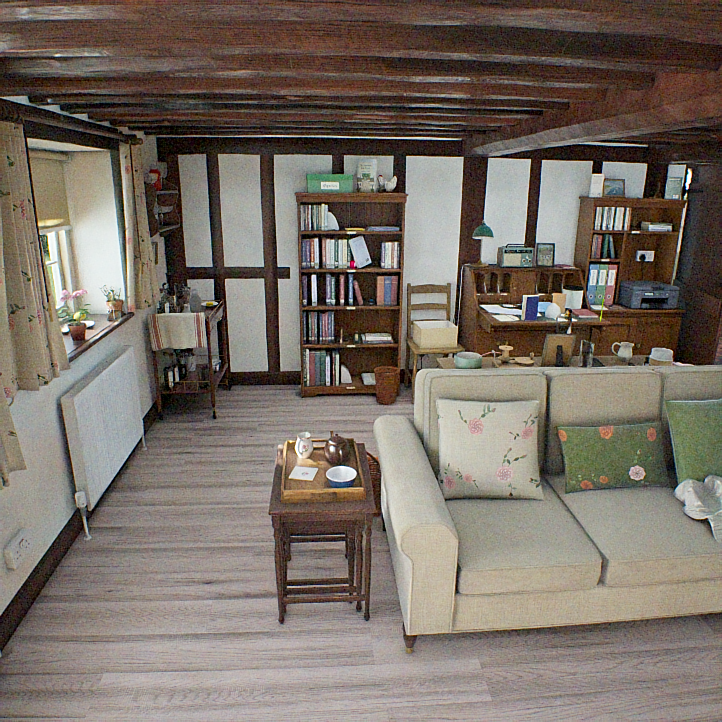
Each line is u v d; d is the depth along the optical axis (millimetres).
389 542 2514
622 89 1931
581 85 1881
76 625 2210
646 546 2042
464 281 4694
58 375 2334
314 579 2332
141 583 2466
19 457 1989
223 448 3761
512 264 4572
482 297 4611
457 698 1918
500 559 1982
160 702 1882
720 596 2080
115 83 2036
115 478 3343
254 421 4193
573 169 4569
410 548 1894
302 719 1834
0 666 1993
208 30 1412
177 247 4528
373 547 2750
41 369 2215
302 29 1430
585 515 2245
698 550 2023
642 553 2012
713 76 1555
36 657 2044
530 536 2094
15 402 2243
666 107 1794
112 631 2188
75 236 3436
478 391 2465
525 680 1989
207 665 2043
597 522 2190
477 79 1832
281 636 2189
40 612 2270
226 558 2651
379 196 4211
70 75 1740
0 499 2113
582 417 2516
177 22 1401
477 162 4495
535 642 2163
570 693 1931
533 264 4590
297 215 4224
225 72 1757
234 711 1858
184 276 4602
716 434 2418
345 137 4372
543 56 1494
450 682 1984
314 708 1876
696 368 2593
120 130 3480
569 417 2514
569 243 4754
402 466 2251
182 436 3929
